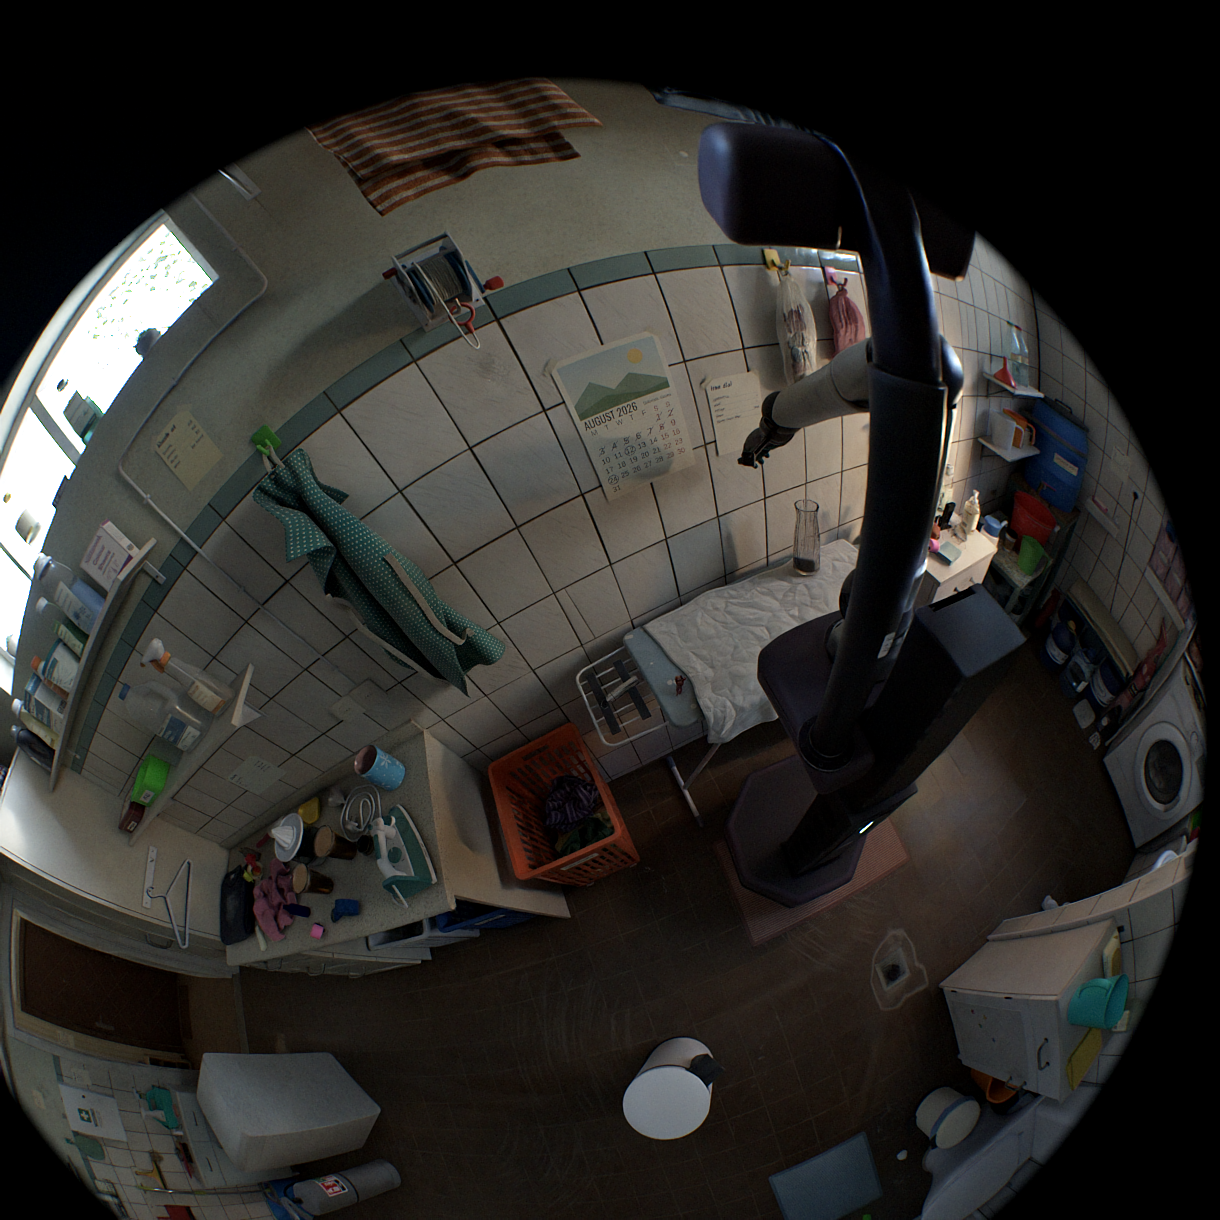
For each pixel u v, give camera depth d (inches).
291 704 37.44
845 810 23.83
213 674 30.62
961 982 27.49
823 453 29.07
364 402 18.88
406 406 20.19
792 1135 30.84
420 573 28.84
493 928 62.24
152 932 37.63
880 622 9.78
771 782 50.92
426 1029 60.95
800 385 12.56
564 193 8.32
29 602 12.20
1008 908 30.46
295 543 20.90
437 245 10.78
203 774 40.05
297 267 8.49
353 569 25.68
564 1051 51.67
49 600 14.16
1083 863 21.76
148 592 21.21
